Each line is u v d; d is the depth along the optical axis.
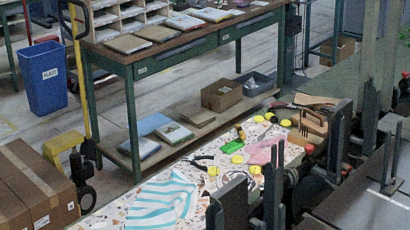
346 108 1.774
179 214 1.585
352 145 2.721
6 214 2.532
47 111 4.638
